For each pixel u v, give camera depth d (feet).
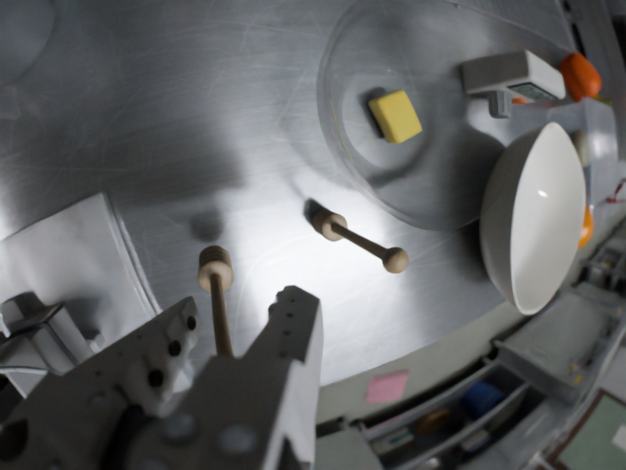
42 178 0.512
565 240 0.853
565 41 0.885
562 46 0.874
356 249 0.768
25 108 0.455
